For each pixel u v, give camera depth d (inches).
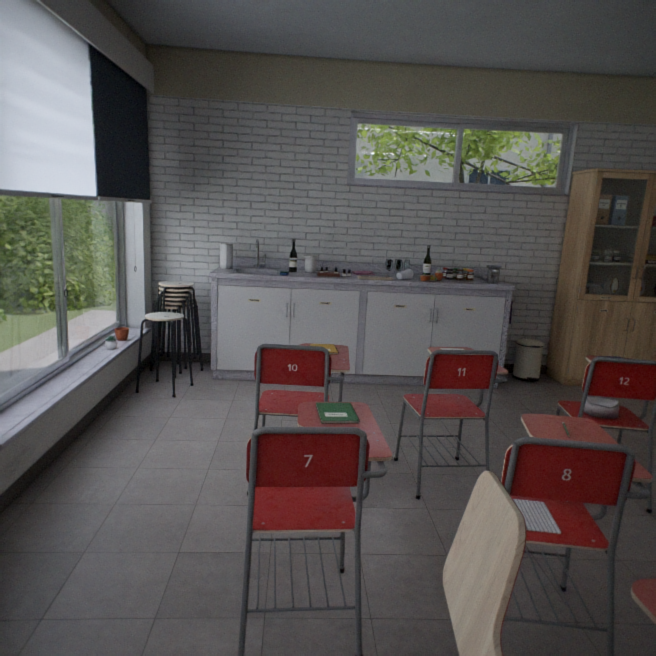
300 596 87.67
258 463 71.25
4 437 105.43
